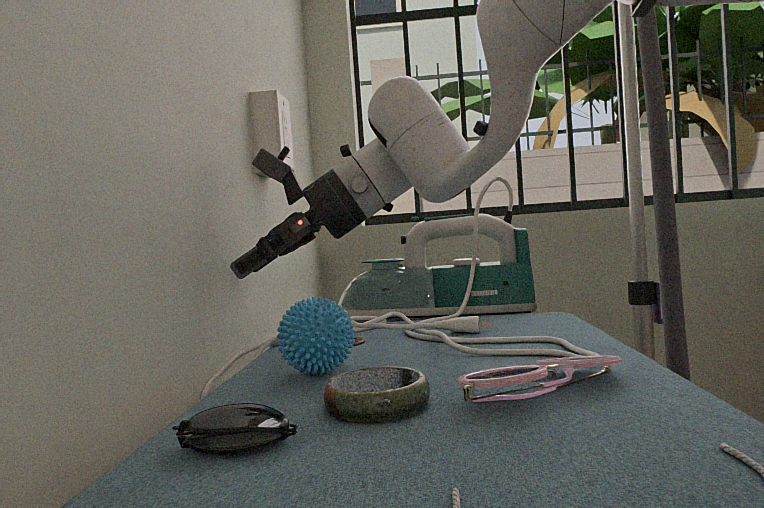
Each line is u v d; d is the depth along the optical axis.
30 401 0.335
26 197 0.344
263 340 0.810
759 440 0.294
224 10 0.736
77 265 0.390
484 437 0.327
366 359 0.552
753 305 1.229
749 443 0.291
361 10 7.182
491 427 0.343
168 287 0.525
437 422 0.358
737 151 3.478
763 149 3.577
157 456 0.333
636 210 0.940
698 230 1.230
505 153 0.569
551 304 1.258
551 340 0.565
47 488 0.344
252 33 0.859
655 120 0.795
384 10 7.162
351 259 1.283
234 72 0.761
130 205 0.467
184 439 0.333
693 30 3.950
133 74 0.486
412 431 0.346
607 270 1.246
